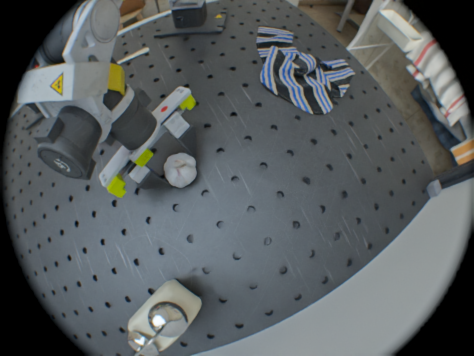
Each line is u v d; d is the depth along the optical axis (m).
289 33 0.406
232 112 0.363
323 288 0.280
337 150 0.347
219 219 0.310
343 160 0.342
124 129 0.200
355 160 0.343
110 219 0.302
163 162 0.332
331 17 1.609
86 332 0.231
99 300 0.258
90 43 0.105
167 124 0.246
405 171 0.341
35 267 0.256
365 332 0.137
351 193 0.326
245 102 0.369
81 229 0.293
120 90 0.167
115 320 0.249
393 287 0.178
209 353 0.234
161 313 0.160
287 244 0.301
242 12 0.466
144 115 0.214
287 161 0.338
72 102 0.128
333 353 0.133
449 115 0.514
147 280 0.277
